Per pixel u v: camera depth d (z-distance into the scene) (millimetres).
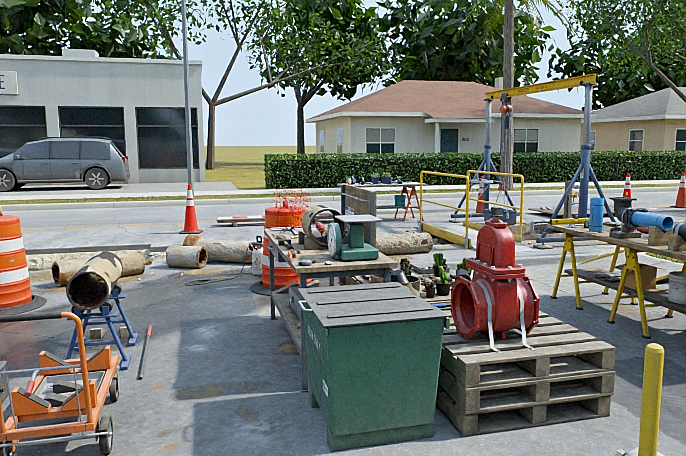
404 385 3164
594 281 5789
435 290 4885
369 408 3136
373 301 3414
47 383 3563
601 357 3469
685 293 4867
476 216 12411
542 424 3428
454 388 3387
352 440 3178
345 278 5856
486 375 3387
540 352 3392
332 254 4017
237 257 8039
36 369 2798
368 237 4521
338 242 3940
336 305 3333
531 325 3592
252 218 11817
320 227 5272
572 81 9470
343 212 5207
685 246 4648
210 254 8094
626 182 14443
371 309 3250
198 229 11178
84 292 4481
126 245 9684
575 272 5867
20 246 5937
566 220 6185
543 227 11314
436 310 3225
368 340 3055
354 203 4884
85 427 2943
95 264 4384
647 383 1290
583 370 3456
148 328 5186
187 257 7735
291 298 4845
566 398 3422
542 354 3360
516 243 9344
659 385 1283
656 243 4865
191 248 7793
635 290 5355
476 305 3428
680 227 4623
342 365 3045
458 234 10271
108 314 4301
